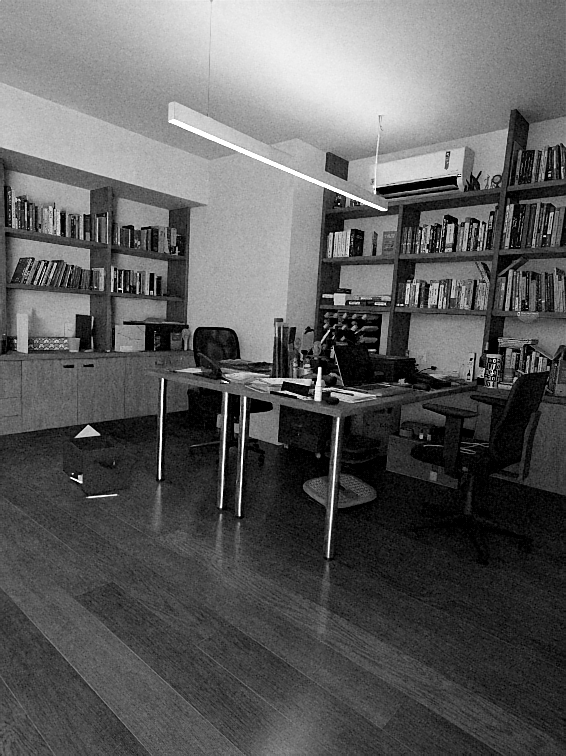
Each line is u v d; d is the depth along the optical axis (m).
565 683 1.604
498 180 3.383
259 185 4.248
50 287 3.967
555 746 1.365
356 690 1.508
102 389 4.158
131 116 3.726
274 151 2.656
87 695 1.433
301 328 4.300
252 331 4.402
